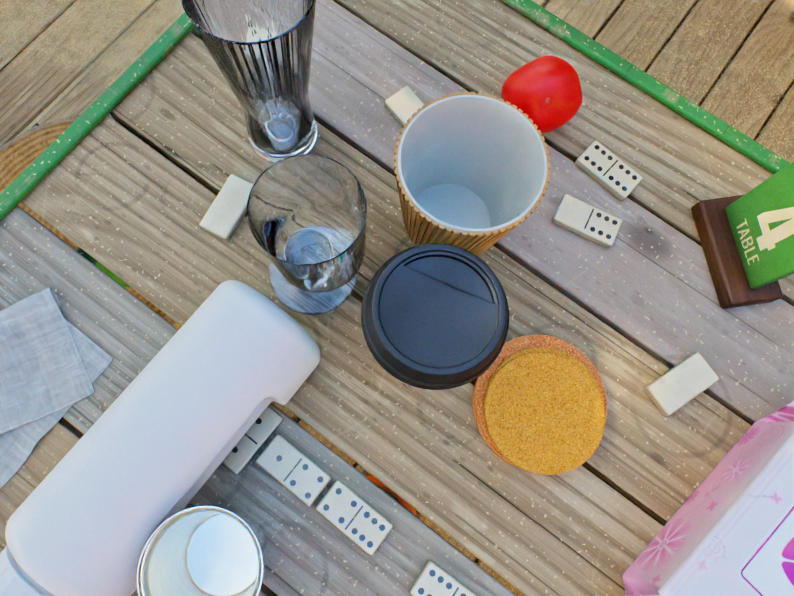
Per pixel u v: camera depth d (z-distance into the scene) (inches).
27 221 19.64
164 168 20.27
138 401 14.97
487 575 17.47
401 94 20.83
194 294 19.23
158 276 19.33
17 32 54.46
